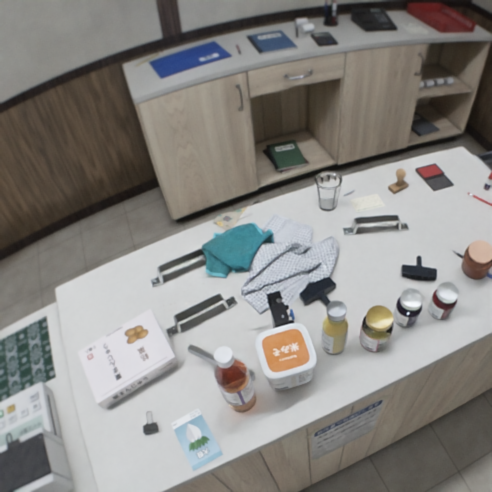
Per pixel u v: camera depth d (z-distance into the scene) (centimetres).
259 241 104.8
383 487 167.6
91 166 198.4
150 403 88.8
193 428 86.9
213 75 155.0
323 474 156.0
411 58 193.7
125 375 86.3
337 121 214.0
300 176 242.4
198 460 84.0
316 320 101.3
